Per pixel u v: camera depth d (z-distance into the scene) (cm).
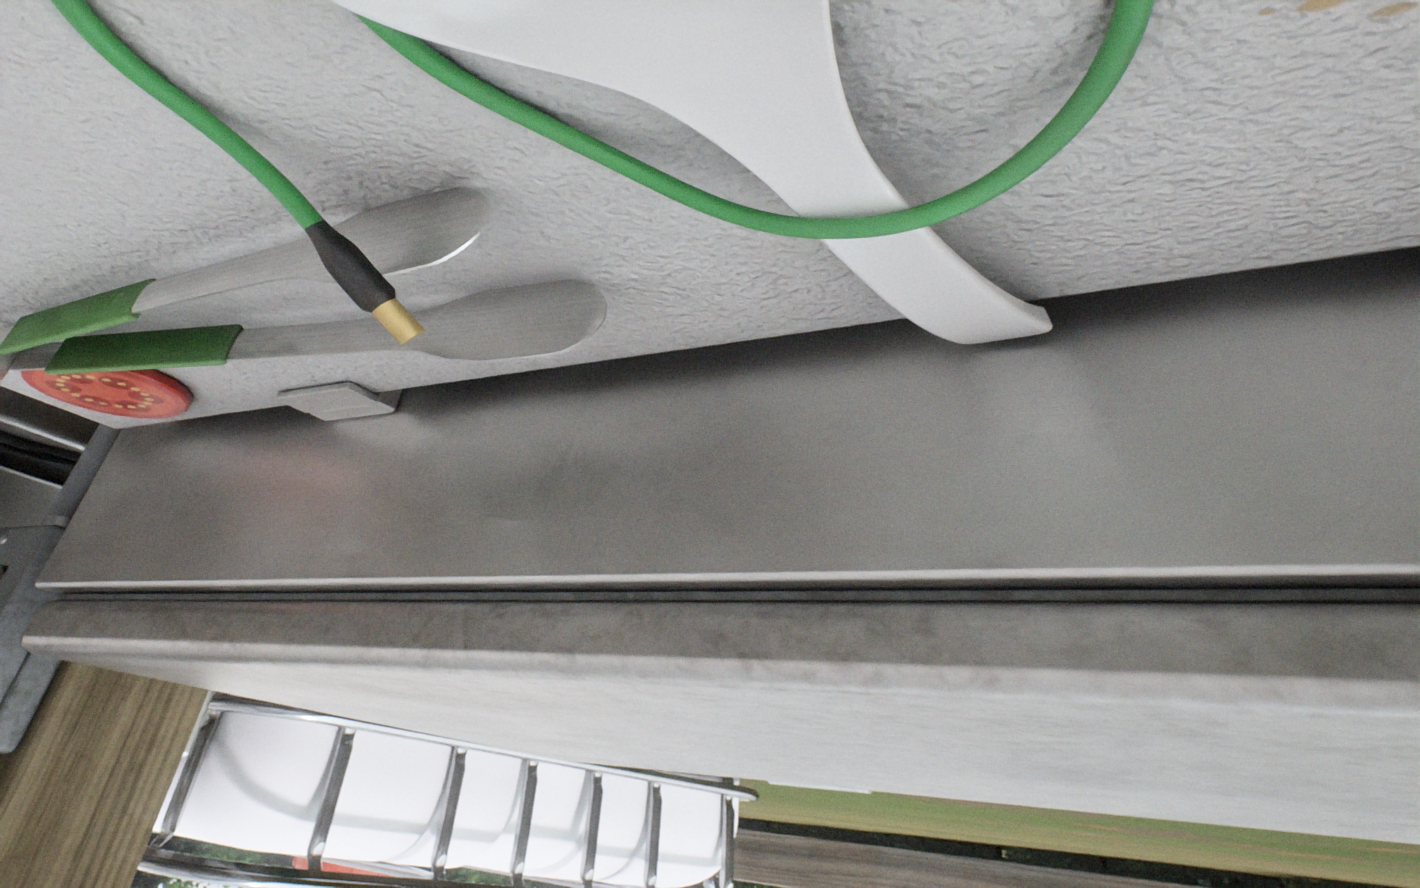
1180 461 23.3
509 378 37.5
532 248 27.5
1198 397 24.1
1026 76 19.4
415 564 33.2
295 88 22.5
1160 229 23.3
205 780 136.9
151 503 43.7
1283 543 21.1
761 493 28.4
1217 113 19.7
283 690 43.1
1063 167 21.7
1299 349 23.7
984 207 23.3
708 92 19.7
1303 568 20.6
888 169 22.5
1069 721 23.9
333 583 34.7
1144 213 22.8
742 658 25.5
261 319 33.9
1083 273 25.3
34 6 21.0
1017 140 21.1
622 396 33.9
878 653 23.9
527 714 39.4
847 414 28.8
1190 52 18.3
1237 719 20.9
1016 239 24.3
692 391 32.4
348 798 138.8
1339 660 19.4
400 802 143.9
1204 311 25.6
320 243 23.4
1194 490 22.7
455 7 17.6
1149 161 21.2
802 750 38.9
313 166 25.2
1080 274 25.4
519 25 18.3
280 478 40.3
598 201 25.1
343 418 40.6
